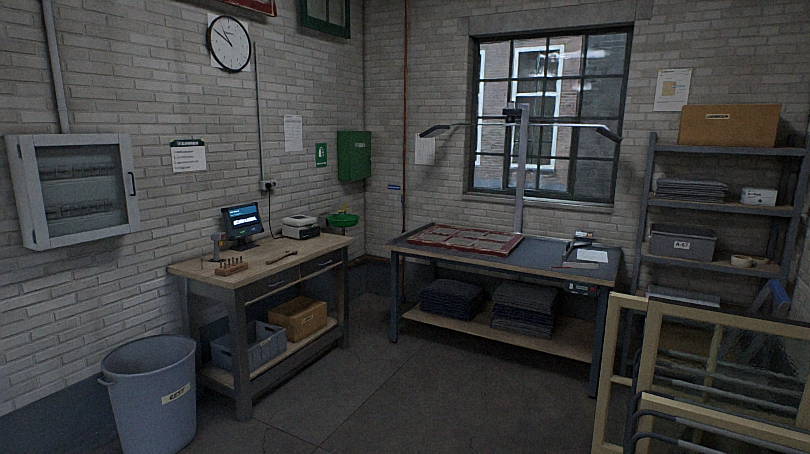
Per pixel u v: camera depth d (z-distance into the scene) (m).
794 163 2.965
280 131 3.501
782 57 2.896
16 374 2.144
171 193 2.746
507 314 3.512
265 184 3.355
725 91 3.072
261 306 3.531
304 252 3.100
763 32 2.920
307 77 3.703
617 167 3.618
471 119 4.130
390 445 2.565
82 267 2.350
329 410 2.870
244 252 3.082
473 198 4.078
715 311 1.693
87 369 2.427
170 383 2.366
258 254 3.039
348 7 3.887
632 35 3.402
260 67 3.253
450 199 4.216
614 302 2.159
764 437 1.597
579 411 2.893
